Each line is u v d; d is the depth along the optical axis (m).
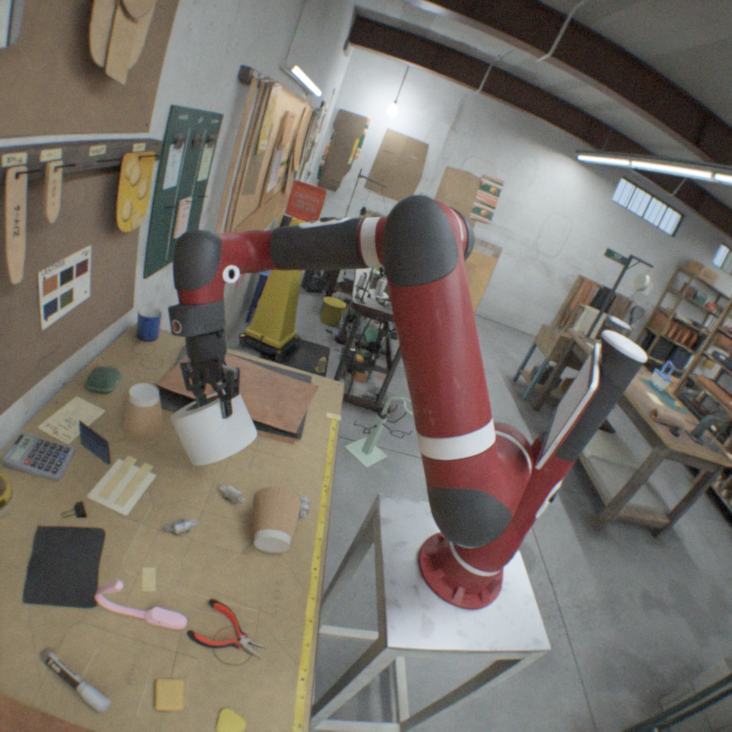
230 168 1.674
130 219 0.989
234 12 1.131
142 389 0.915
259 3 1.279
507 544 0.734
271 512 0.788
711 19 1.256
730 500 3.198
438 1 2.014
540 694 1.434
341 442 2.549
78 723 0.400
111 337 1.214
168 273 1.550
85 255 0.906
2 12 0.346
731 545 2.854
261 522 0.775
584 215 5.140
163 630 0.579
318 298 4.429
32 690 0.405
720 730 1.104
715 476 2.321
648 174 4.131
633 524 2.731
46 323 0.821
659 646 1.773
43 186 0.660
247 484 0.931
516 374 4.242
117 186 0.945
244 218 2.438
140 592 0.619
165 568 0.679
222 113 1.462
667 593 2.163
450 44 3.439
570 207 5.097
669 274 5.495
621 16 1.666
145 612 0.586
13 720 0.357
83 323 1.003
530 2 1.973
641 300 5.730
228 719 0.489
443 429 0.513
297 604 0.716
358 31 3.521
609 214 5.109
